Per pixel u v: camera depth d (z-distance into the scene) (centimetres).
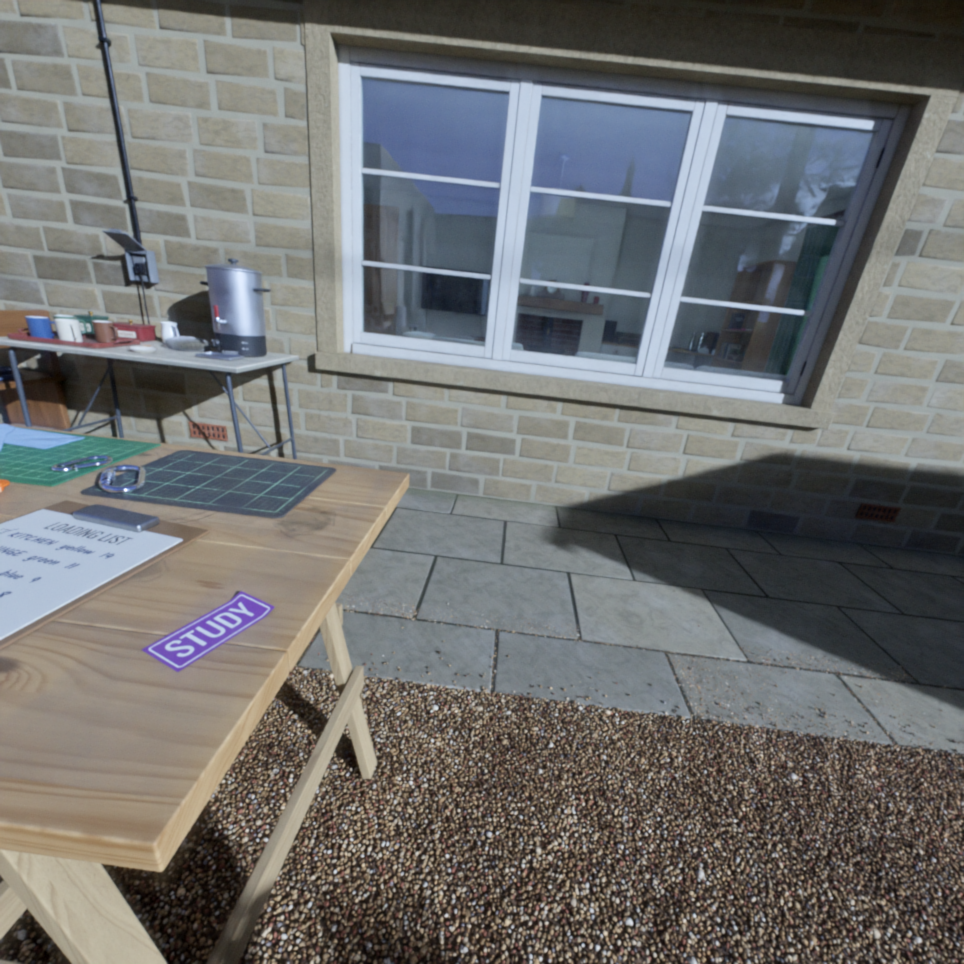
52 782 28.9
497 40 192.7
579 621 172.4
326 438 267.0
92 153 218.9
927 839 108.9
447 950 80.9
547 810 106.1
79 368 260.6
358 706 102.3
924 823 112.3
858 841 106.6
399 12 191.3
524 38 191.9
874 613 200.2
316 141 210.7
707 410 242.2
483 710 130.5
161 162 218.4
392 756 114.4
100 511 57.9
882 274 216.6
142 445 84.4
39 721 32.6
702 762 122.3
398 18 192.1
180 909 82.1
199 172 219.0
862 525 266.7
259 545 57.4
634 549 232.8
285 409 262.1
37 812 27.2
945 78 188.3
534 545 225.0
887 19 183.2
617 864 97.1
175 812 28.1
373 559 197.4
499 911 86.9
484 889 89.9
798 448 251.9
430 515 244.1
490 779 111.6
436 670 141.7
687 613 184.8
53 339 195.9
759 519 269.2
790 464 255.5
